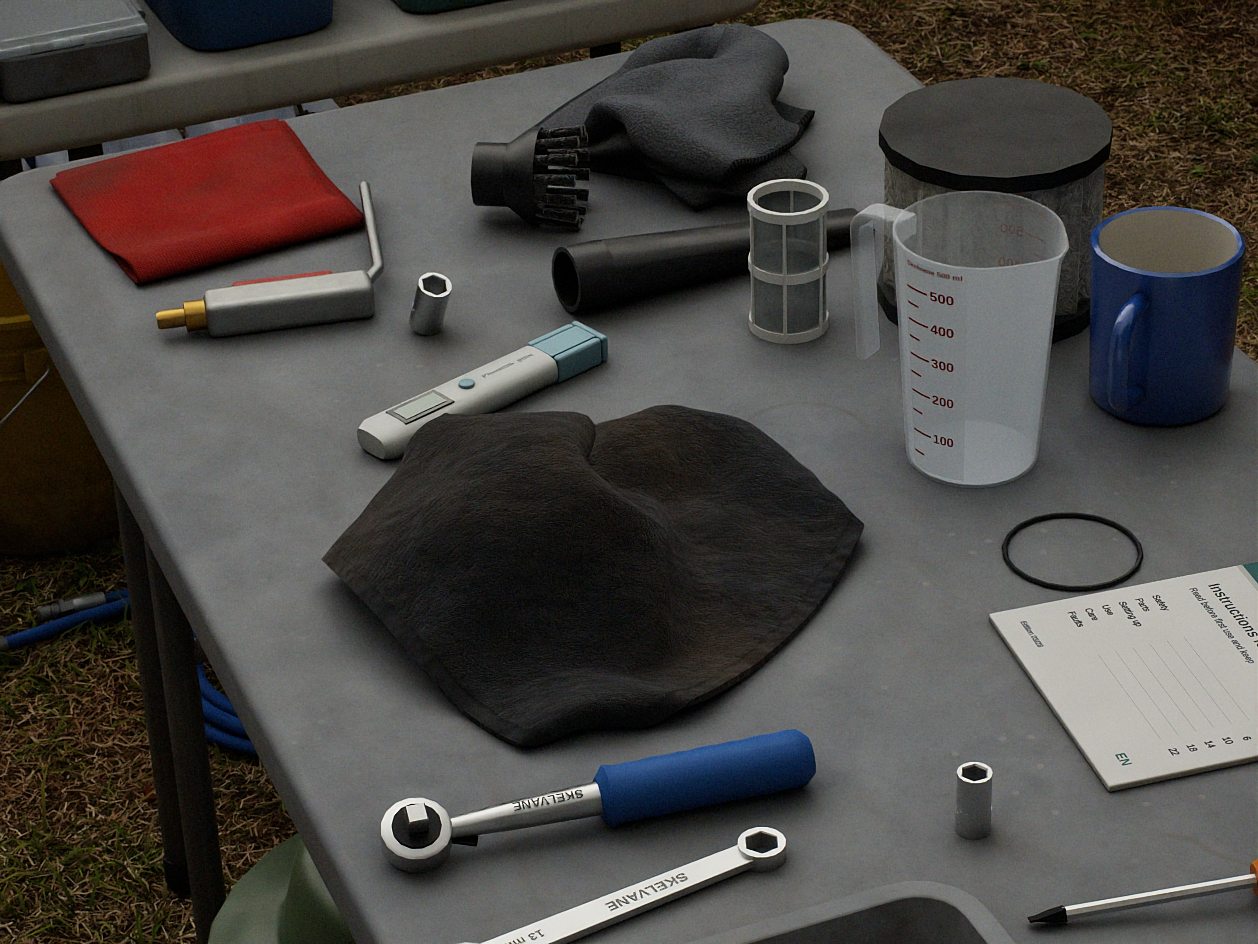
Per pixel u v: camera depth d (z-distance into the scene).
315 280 1.848
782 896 1.391
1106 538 1.627
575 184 1.912
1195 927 1.364
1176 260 1.743
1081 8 4.044
